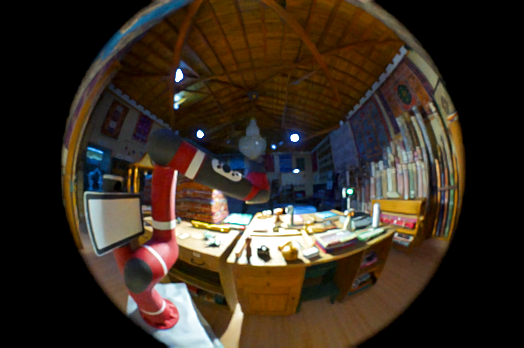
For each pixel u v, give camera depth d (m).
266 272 0.524
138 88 1.622
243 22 0.994
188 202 1.620
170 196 0.338
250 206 7.505
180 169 0.256
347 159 4.216
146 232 0.598
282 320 0.361
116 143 1.570
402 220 0.831
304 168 9.058
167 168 0.336
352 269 0.509
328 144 5.942
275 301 0.460
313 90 3.487
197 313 0.227
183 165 0.253
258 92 4.551
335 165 5.335
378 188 1.797
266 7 0.577
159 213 0.282
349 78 2.223
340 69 2.091
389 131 1.770
